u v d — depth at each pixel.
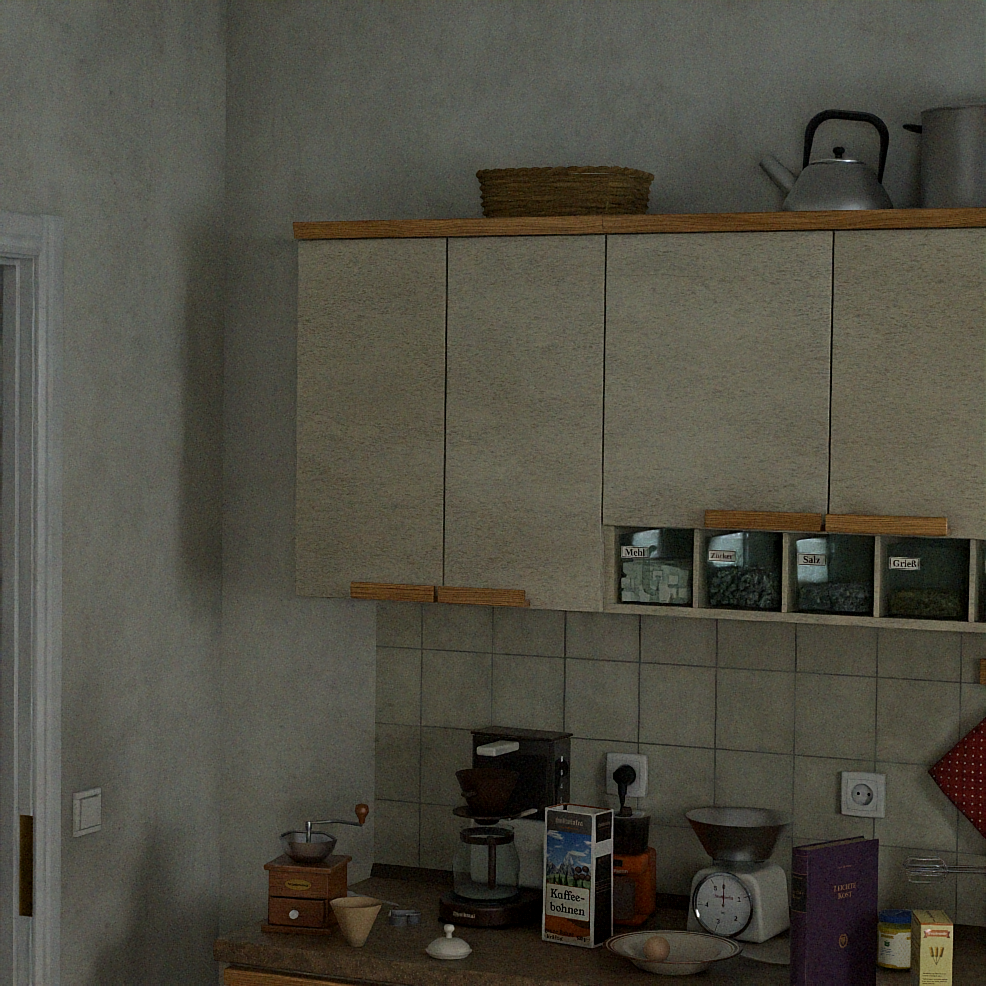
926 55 4.097
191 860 4.642
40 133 4.112
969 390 3.753
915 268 3.782
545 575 4.067
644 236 3.971
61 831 4.231
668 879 4.343
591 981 3.780
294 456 4.641
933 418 3.778
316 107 4.595
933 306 3.772
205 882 4.694
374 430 4.194
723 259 3.915
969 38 4.065
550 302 4.046
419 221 4.123
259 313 4.663
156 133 4.451
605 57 4.343
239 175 4.671
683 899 4.325
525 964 3.887
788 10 4.196
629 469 3.996
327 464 4.236
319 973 3.959
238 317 4.683
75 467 4.239
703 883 4.085
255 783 4.702
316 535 4.250
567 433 4.041
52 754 4.171
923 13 4.097
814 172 3.982
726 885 4.064
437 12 4.481
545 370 4.054
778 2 4.204
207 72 4.612
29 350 4.110
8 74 4.022
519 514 4.083
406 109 4.515
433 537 4.153
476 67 4.451
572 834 4.015
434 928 4.141
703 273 3.930
